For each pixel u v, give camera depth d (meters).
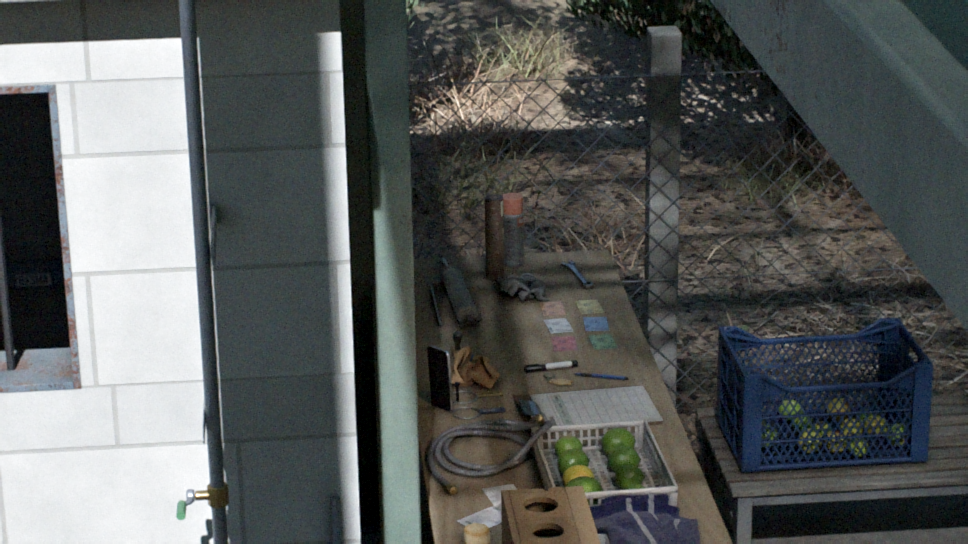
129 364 3.757
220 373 3.778
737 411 6.377
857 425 6.464
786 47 0.749
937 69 0.611
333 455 3.851
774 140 10.156
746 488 6.248
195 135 3.431
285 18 3.577
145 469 3.827
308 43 3.594
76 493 3.830
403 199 4.377
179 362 3.764
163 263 3.701
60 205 3.647
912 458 6.366
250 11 3.567
